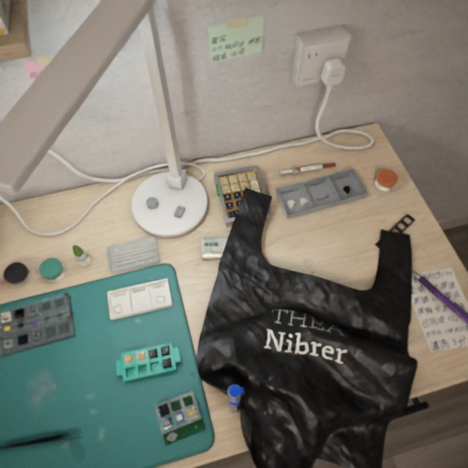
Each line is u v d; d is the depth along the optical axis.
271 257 0.780
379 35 0.754
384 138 0.921
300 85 0.759
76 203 0.837
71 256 0.780
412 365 0.637
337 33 0.699
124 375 0.665
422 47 0.808
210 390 0.667
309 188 0.852
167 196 0.821
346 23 0.712
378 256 0.782
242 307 0.725
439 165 1.227
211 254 0.764
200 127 0.826
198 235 0.802
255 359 0.660
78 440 0.629
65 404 0.653
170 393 0.662
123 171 0.874
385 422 0.685
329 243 0.795
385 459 1.277
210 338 0.677
